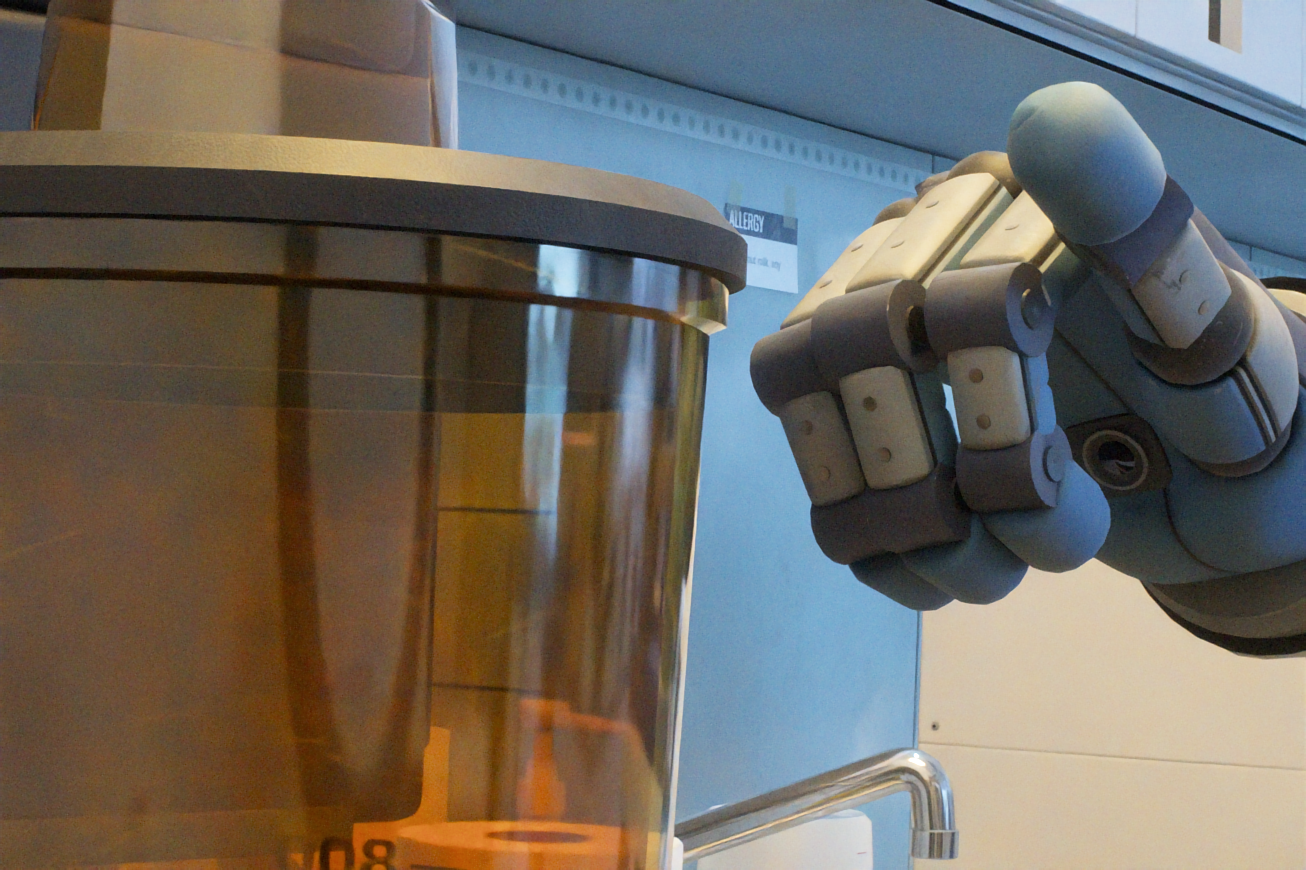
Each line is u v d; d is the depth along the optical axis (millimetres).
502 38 2101
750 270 2388
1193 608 496
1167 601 505
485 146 2086
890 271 410
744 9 1968
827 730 2510
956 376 401
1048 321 402
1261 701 1793
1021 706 1890
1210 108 2251
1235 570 480
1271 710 1789
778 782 2442
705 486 2339
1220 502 461
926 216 424
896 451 405
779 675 2441
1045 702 1880
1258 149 2532
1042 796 1878
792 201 2446
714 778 2358
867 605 2565
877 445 407
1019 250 402
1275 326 430
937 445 406
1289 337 439
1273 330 429
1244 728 1799
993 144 2582
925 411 405
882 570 422
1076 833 1862
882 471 407
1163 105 2309
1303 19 2294
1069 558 408
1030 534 403
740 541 2385
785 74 2239
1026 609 1891
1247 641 515
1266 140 2474
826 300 413
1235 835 1799
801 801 1394
